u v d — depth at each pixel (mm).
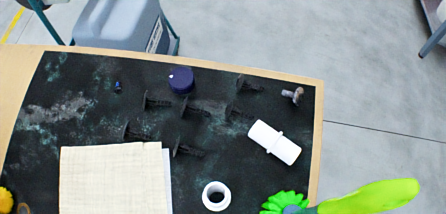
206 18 1406
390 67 1284
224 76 355
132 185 296
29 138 327
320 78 1260
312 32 1365
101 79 358
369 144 1130
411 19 1435
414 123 1160
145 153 312
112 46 853
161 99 344
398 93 1225
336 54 1312
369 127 1161
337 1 1460
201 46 1337
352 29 1378
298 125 328
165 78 356
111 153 310
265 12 1417
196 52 1324
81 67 367
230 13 1416
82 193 291
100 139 326
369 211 93
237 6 1436
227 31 1369
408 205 1008
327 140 1145
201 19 1404
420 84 1245
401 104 1201
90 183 296
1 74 373
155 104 332
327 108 1201
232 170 310
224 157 315
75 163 305
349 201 107
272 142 294
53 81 360
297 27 1377
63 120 336
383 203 81
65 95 351
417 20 1435
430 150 1101
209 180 306
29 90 357
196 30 1376
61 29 1429
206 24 1390
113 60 369
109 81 357
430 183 1036
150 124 332
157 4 983
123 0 877
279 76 354
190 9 1434
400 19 1427
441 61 1310
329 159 1113
